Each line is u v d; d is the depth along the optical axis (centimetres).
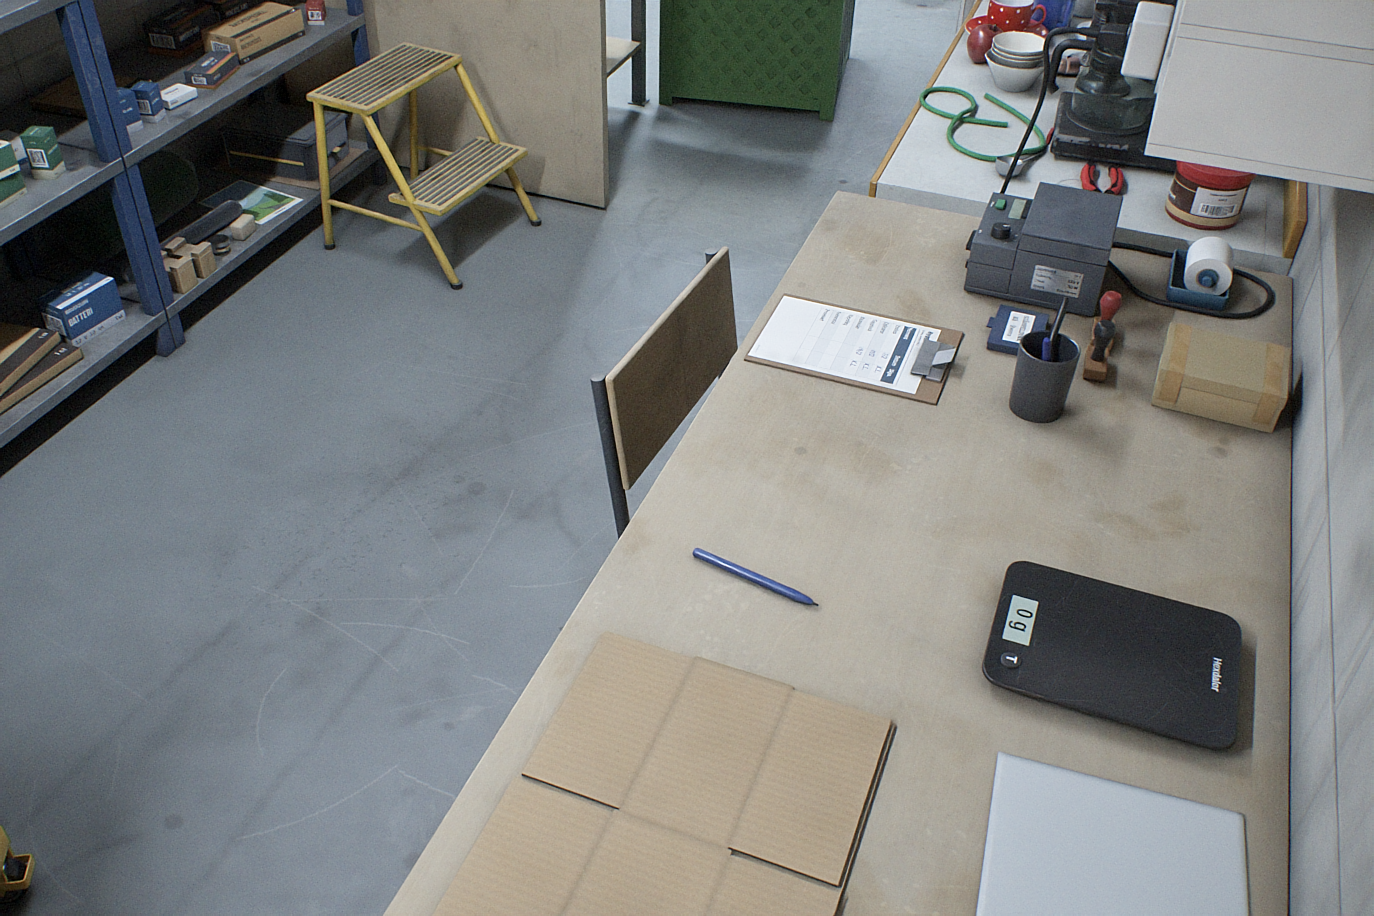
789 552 126.4
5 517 262.9
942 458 138.5
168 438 284.3
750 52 414.3
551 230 361.6
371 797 209.6
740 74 419.6
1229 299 165.2
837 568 124.7
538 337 318.2
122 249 322.0
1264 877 98.1
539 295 333.9
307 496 269.2
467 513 265.5
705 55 418.2
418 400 296.7
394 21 360.0
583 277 341.4
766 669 114.3
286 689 227.5
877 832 101.0
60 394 278.9
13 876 189.8
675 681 112.1
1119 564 125.6
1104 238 156.3
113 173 277.9
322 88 325.1
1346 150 112.0
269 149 354.1
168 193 330.5
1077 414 145.1
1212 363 144.2
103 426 287.5
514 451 282.0
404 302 330.4
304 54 331.0
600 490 271.8
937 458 138.5
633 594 121.6
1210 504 132.9
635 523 129.6
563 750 106.0
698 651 115.9
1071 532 129.3
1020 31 233.0
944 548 127.2
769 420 143.6
